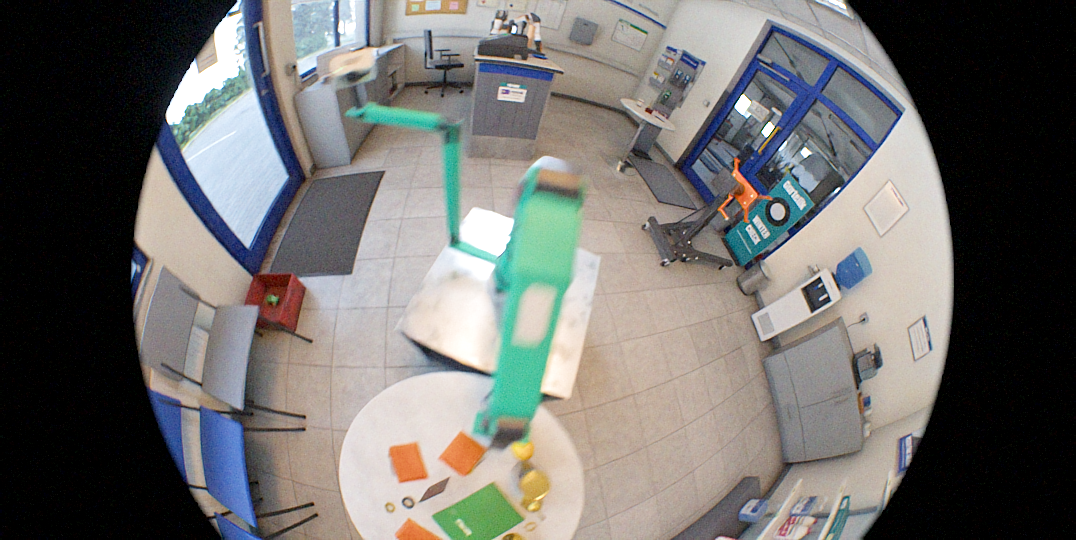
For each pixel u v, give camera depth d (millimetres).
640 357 1364
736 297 1952
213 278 454
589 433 1068
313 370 831
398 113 392
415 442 488
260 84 463
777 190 1657
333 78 242
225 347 365
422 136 2007
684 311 1652
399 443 475
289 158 1090
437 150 1922
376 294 1151
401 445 472
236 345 398
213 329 357
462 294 759
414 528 347
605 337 1379
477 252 751
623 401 1196
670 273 1821
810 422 951
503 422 294
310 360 848
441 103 2519
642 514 846
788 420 1178
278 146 915
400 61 2296
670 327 1539
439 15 1871
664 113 2415
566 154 2370
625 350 1366
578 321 815
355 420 463
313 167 1416
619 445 1058
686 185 2910
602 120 3370
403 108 2298
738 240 2258
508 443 354
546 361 284
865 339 746
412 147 1879
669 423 1173
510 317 269
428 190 1634
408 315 674
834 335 912
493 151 1952
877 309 648
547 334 279
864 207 721
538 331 275
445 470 473
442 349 654
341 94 1095
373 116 394
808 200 1322
